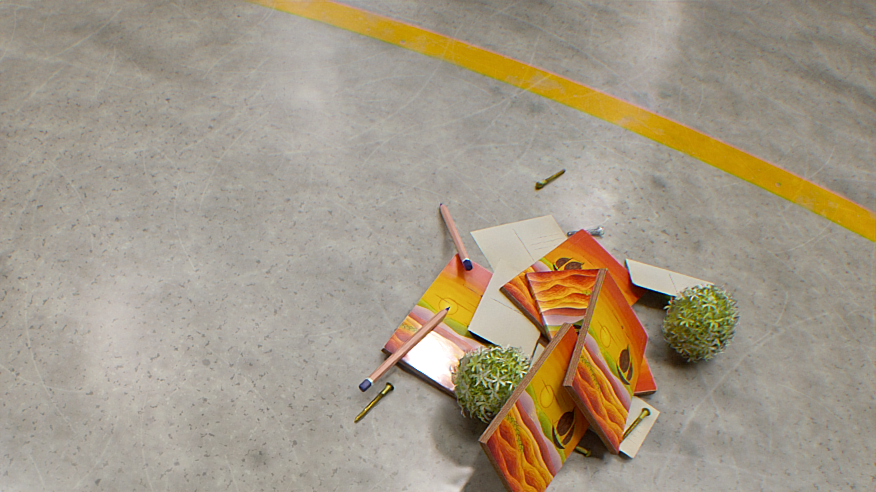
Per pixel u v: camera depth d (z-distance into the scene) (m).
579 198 1.105
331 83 1.239
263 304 1.033
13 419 0.972
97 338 1.021
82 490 0.924
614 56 1.267
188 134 1.192
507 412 0.822
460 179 1.127
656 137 1.167
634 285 1.013
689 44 1.288
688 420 0.932
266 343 1.005
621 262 1.048
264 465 0.928
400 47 1.281
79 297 1.053
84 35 1.335
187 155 1.170
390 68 1.254
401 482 0.911
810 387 0.947
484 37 1.293
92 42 1.323
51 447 0.951
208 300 1.040
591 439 0.925
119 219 1.115
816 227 1.076
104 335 1.022
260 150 1.168
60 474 0.934
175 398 0.974
